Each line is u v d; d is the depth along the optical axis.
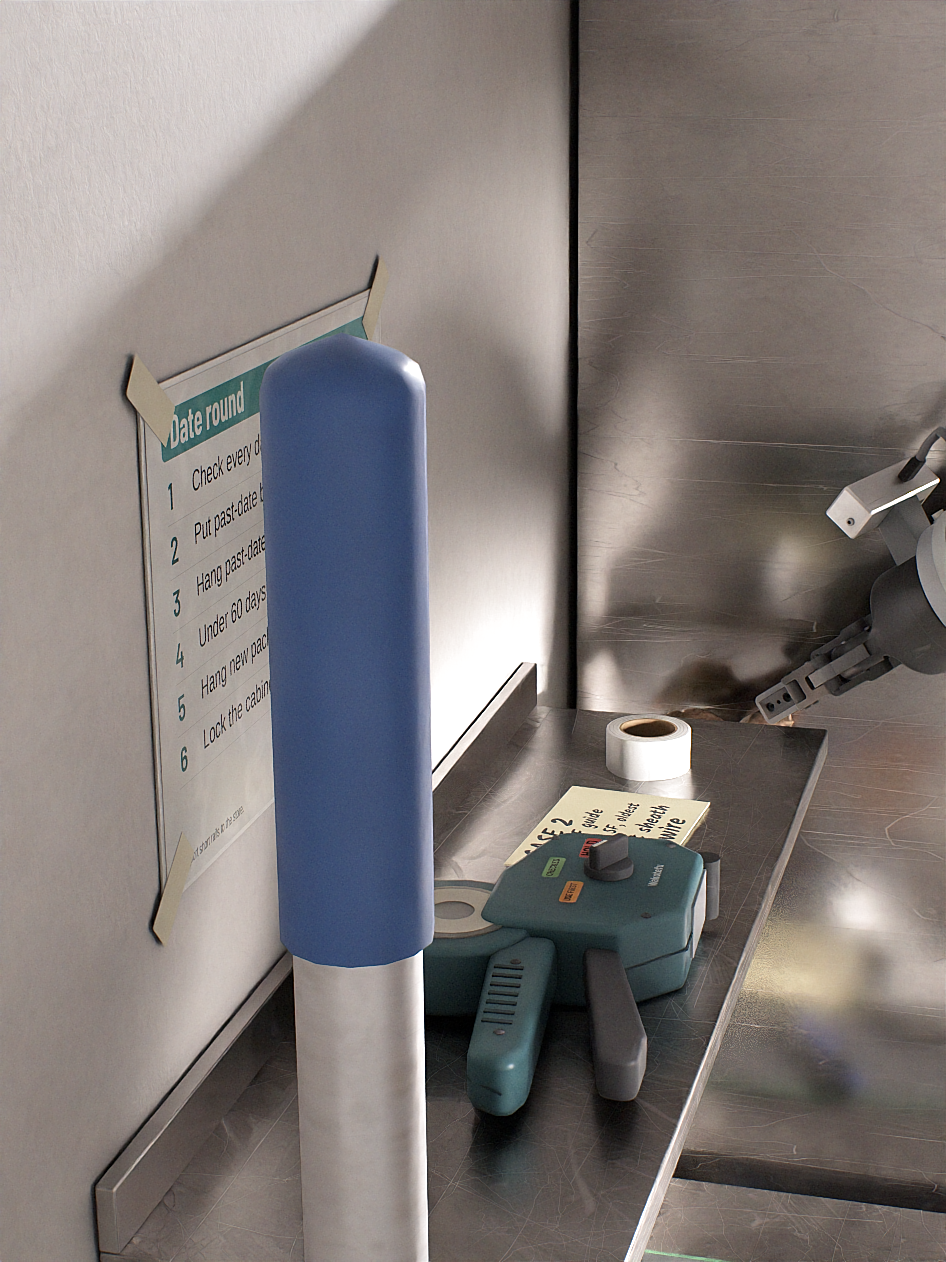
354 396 0.351
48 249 0.790
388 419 0.354
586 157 1.527
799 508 1.559
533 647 1.536
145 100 0.860
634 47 1.497
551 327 1.521
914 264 1.490
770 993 1.671
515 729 1.457
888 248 1.491
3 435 0.767
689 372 1.552
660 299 1.542
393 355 0.359
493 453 1.397
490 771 1.394
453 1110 0.995
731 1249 1.619
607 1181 0.937
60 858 0.835
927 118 1.460
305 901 0.379
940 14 1.440
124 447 0.864
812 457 1.546
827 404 1.532
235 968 1.022
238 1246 0.893
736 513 1.572
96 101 0.818
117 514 0.863
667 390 1.559
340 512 0.356
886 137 1.471
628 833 1.292
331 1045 0.387
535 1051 1.002
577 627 1.628
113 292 0.845
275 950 1.072
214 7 0.918
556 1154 0.958
